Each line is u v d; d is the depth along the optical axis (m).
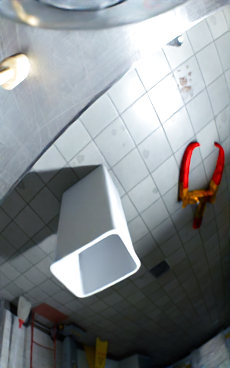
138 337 2.746
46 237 1.474
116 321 2.298
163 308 2.299
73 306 2.005
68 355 1.962
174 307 2.352
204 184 1.386
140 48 0.139
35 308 1.990
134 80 1.004
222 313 3.206
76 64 0.142
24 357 1.674
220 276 2.198
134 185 1.325
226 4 0.110
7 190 0.188
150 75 0.993
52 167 1.206
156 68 0.975
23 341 1.800
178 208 1.467
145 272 1.812
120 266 1.010
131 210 1.423
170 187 1.363
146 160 1.245
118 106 1.069
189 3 0.116
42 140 0.169
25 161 0.176
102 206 0.954
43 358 1.895
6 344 1.572
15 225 1.395
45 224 1.412
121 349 2.987
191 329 3.140
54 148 1.149
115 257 1.062
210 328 3.589
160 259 1.744
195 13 0.120
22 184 1.239
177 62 0.957
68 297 1.904
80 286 1.055
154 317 2.404
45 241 1.493
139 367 2.807
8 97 0.146
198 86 1.026
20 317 1.721
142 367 2.879
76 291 1.008
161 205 1.432
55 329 2.115
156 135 1.169
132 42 0.136
